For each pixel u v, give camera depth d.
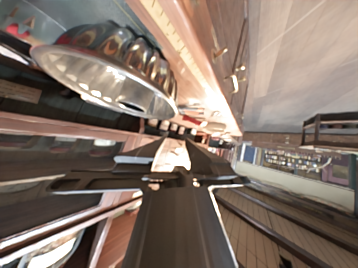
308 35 0.475
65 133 0.213
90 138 0.249
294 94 0.926
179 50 0.120
